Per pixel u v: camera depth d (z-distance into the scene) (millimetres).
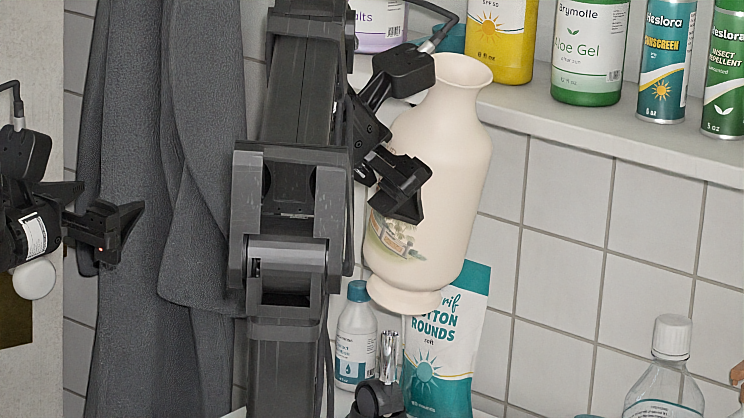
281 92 1461
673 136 1742
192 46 2143
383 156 1698
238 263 1403
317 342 1464
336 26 1541
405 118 1756
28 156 1729
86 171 2259
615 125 1766
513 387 2114
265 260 1400
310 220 1418
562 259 2033
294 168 1398
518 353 2099
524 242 2059
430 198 1746
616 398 2030
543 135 1780
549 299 2056
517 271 2074
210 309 2278
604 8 1784
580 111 1806
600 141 1742
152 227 2238
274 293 1438
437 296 1847
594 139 1746
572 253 2023
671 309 1961
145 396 2275
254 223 1394
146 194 2221
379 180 1786
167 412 2375
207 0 2141
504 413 2131
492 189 2070
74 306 2555
